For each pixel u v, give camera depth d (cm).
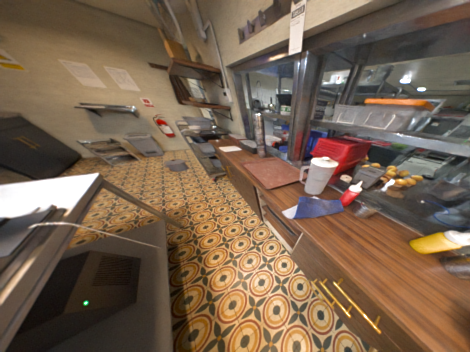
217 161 174.4
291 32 43.9
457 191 66.4
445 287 30.1
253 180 64.4
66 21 133.5
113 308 50.6
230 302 73.4
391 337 32.7
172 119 234.2
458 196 67.4
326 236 39.3
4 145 124.5
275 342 62.5
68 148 186.2
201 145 147.2
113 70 167.6
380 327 34.8
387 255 35.7
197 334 62.4
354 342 64.8
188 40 120.1
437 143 40.7
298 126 69.8
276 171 75.4
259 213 104.0
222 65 93.0
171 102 218.3
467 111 348.3
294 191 59.2
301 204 49.8
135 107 199.7
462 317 25.6
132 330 50.7
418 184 89.7
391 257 35.3
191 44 119.2
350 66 72.2
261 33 53.7
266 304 74.1
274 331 65.5
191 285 78.5
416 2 25.8
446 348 21.8
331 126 66.4
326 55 53.9
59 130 175.7
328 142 77.2
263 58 64.2
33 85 146.1
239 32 61.7
